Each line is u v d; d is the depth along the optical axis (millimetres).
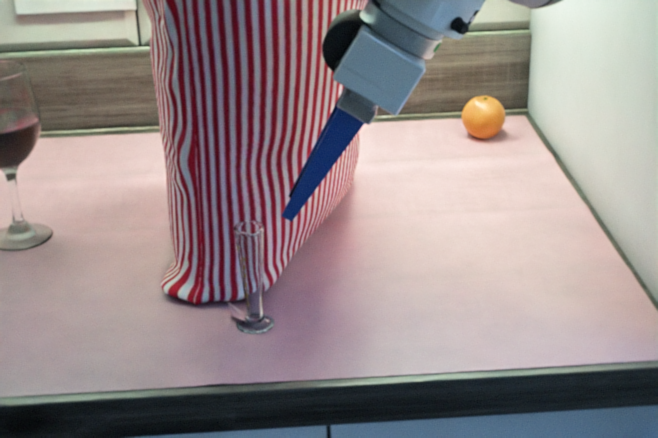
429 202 1169
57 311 978
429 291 992
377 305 973
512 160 1263
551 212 1136
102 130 1393
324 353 904
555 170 1238
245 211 963
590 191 1156
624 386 878
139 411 858
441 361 888
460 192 1190
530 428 918
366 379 869
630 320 938
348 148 1091
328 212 1103
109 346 923
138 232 1118
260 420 869
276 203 981
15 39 1348
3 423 855
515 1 729
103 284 1022
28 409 851
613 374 872
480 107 1304
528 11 1374
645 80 967
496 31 1389
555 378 870
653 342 905
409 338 921
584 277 1007
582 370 872
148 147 1338
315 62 953
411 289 996
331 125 829
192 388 864
